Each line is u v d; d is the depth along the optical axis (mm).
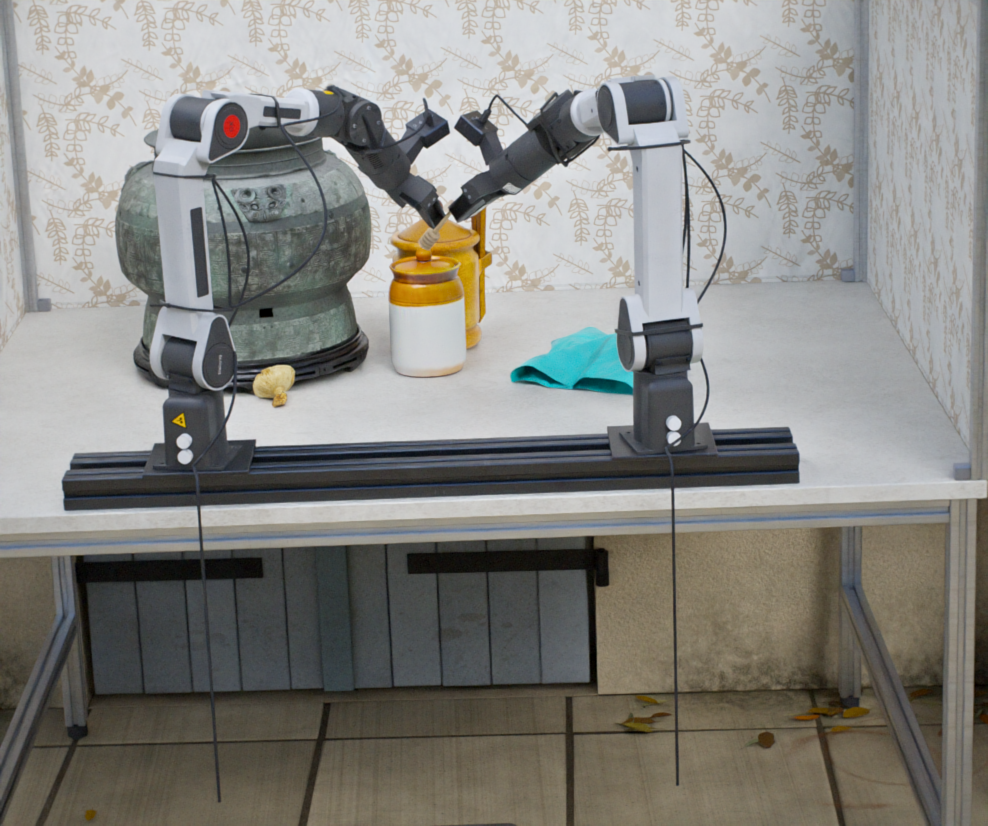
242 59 4047
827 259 4148
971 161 3209
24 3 4018
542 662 4409
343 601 4371
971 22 3176
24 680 4434
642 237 3135
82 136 4078
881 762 4121
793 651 4392
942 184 3420
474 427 3464
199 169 3115
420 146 3429
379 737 4288
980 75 3039
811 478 3212
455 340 3695
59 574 4241
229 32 4034
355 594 4381
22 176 4075
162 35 4035
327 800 4061
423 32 4038
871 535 4330
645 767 4136
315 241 3604
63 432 3508
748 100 4074
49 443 3463
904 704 3789
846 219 4130
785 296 4069
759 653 4394
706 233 4134
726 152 4097
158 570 4370
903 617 4371
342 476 3182
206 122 3099
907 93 3677
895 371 3648
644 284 3151
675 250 3148
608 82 3137
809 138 4092
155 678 4431
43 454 3417
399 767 4168
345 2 4023
